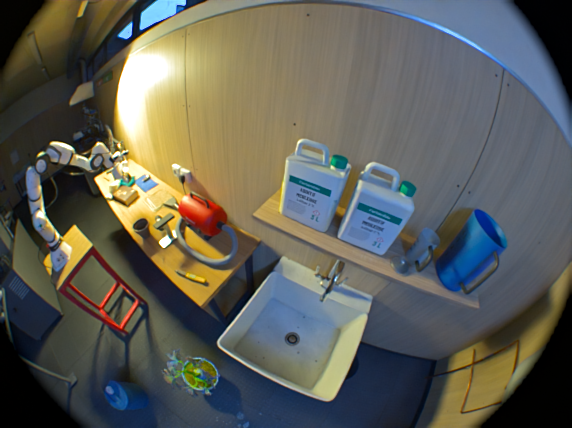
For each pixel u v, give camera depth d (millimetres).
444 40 229
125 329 1032
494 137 267
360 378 962
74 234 765
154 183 1370
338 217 633
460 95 288
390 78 382
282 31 440
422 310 707
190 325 1270
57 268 519
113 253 1641
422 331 783
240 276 1541
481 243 286
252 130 704
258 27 459
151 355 936
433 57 280
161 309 1318
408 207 391
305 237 550
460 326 594
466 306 330
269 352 812
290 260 1002
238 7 432
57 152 477
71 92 2320
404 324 833
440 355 813
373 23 311
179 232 969
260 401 817
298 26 410
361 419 612
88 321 895
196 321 1314
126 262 1606
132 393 473
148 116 1061
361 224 476
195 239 995
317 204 522
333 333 918
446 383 514
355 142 534
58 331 552
